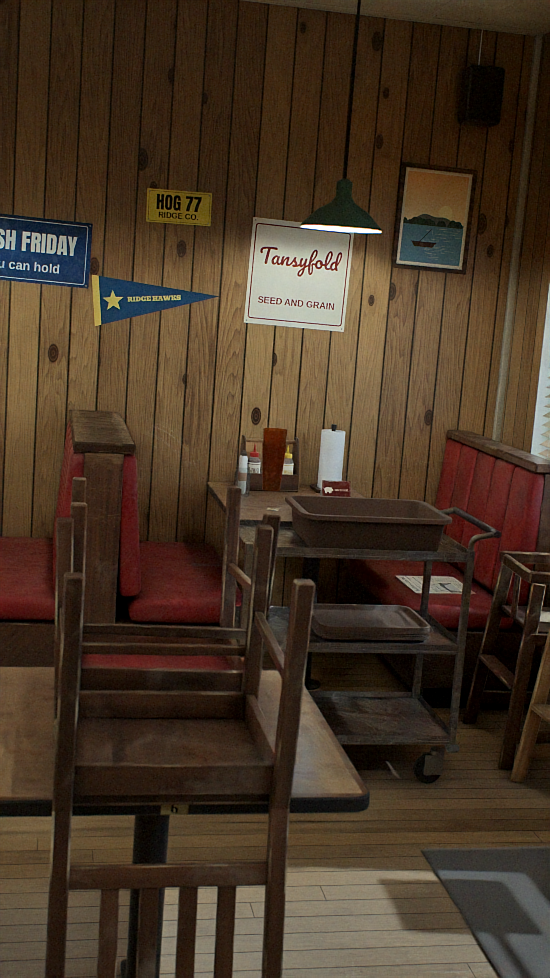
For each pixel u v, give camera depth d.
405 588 5.197
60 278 5.544
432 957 3.112
